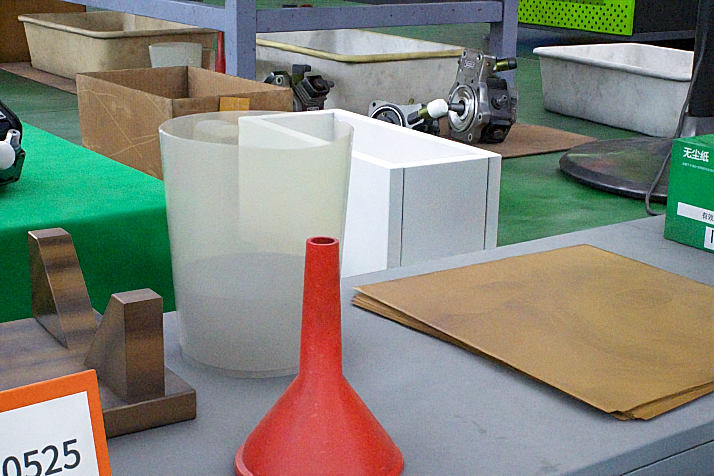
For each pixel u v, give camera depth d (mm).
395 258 1303
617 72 2636
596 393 677
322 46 3098
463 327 782
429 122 2190
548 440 631
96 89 1730
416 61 2624
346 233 1362
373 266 1322
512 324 790
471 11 2557
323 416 566
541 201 1979
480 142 2443
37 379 650
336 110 1626
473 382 707
